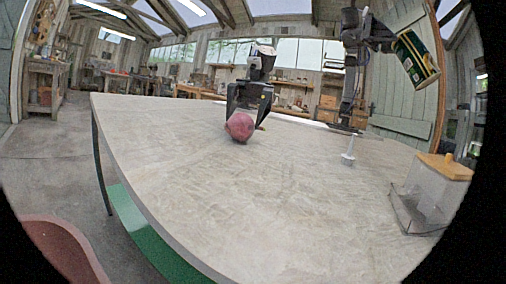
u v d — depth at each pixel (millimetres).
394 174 152
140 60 5244
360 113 1334
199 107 710
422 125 376
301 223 92
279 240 74
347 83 587
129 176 115
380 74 925
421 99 421
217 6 2644
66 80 1863
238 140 304
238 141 316
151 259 227
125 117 293
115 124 233
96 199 489
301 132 510
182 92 3570
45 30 859
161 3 2909
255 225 92
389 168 182
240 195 133
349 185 150
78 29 2737
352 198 118
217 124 439
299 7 2040
